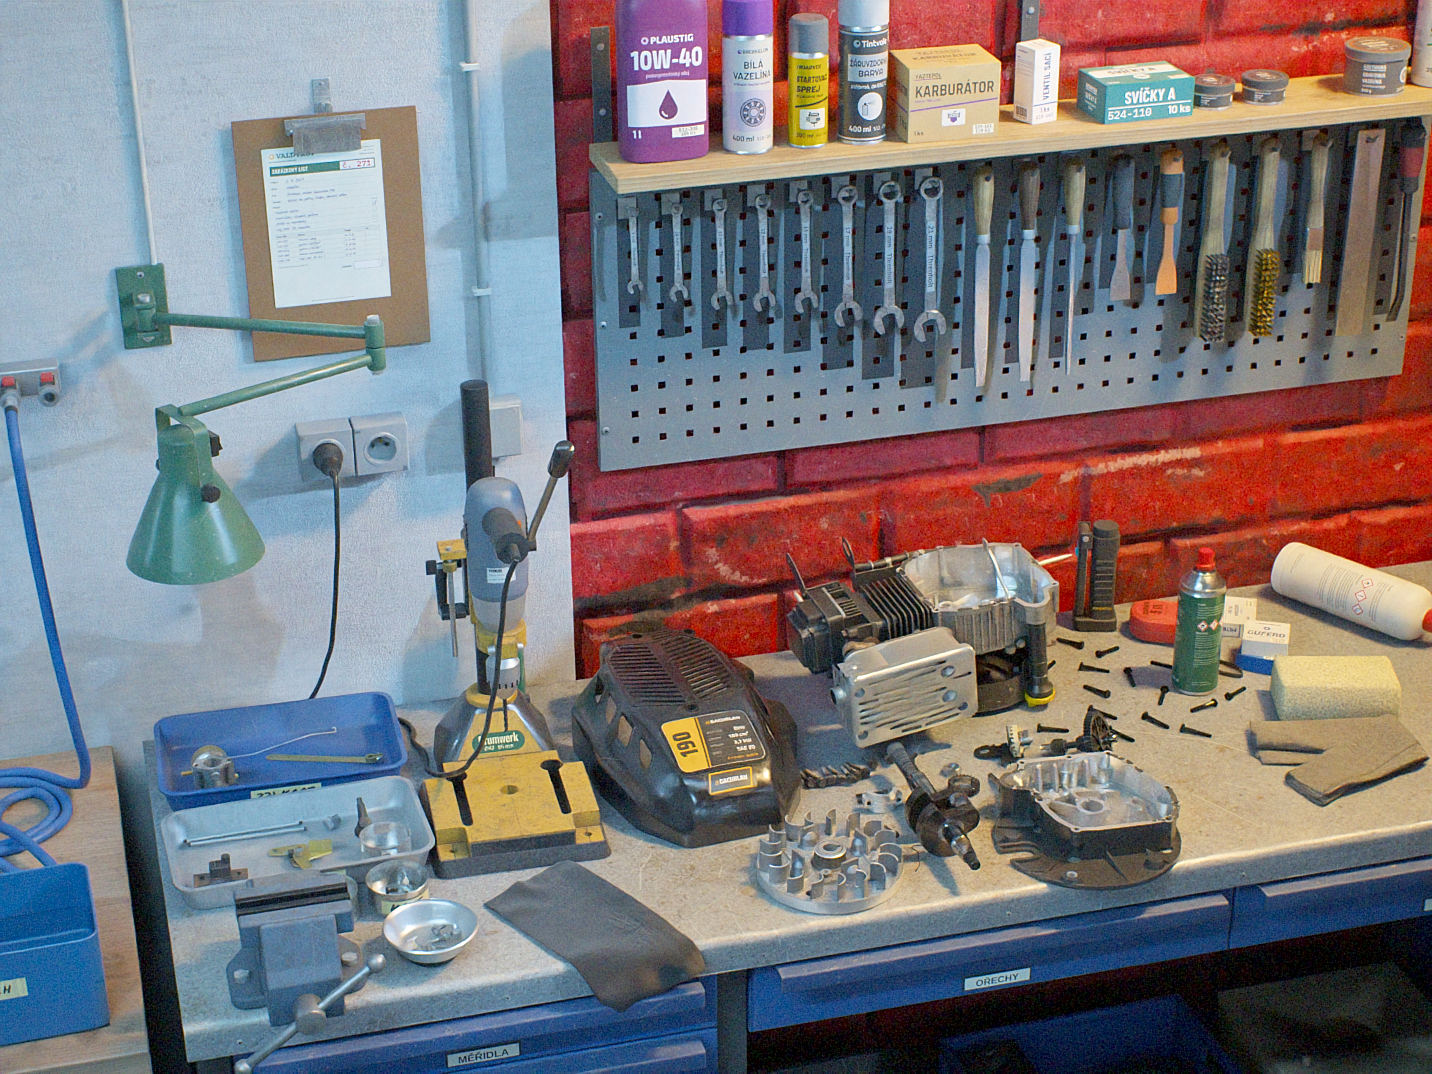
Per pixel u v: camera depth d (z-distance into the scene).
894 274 3.385
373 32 3.090
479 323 3.276
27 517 2.996
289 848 3.143
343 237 3.181
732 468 3.480
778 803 3.152
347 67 3.100
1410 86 3.375
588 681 3.528
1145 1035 3.907
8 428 2.972
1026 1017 4.037
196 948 2.960
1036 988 4.016
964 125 3.189
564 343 3.339
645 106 3.094
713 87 3.251
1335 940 4.133
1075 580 3.629
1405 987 3.887
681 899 3.034
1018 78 3.247
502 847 3.089
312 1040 2.869
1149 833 3.086
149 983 3.591
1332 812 3.181
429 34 3.108
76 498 3.251
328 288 3.205
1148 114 3.251
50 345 3.156
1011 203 3.384
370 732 3.407
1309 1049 3.753
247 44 3.057
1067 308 3.428
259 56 3.067
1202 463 3.671
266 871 3.104
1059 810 3.172
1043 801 3.128
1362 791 3.226
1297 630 3.624
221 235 3.151
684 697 3.257
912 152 3.162
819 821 3.187
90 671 3.361
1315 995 3.873
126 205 3.104
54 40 2.998
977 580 3.518
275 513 3.330
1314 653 3.561
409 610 3.441
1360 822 3.159
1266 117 3.266
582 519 3.465
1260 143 3.434
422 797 3.229
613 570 3.502
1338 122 3.296
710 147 3.187
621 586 3.513
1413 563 3.810
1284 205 3.490
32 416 3.190
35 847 3.113
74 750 3.384
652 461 3.414
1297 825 3.156
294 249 3.172
